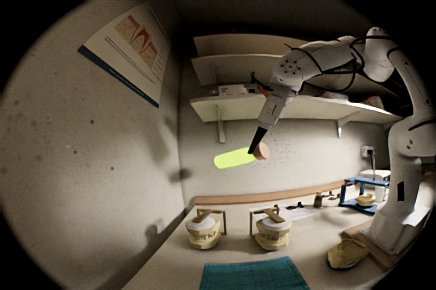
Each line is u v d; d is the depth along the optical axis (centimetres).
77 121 13.4
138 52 24.9
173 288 8.9
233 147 59.0
